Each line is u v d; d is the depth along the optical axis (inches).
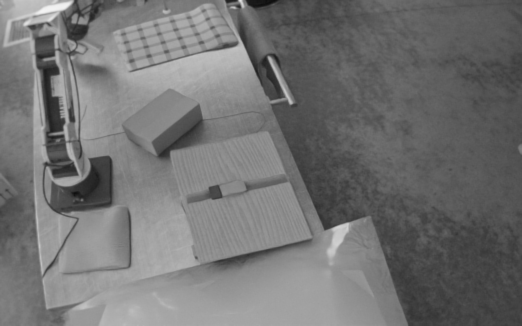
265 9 107.41
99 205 40.56
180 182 38.79
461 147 86.69
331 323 33.69
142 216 40.03
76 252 37.55
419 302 71.52
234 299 34.60
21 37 104.94
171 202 40.74
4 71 98.13
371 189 81.84
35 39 34.51
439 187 82.14
